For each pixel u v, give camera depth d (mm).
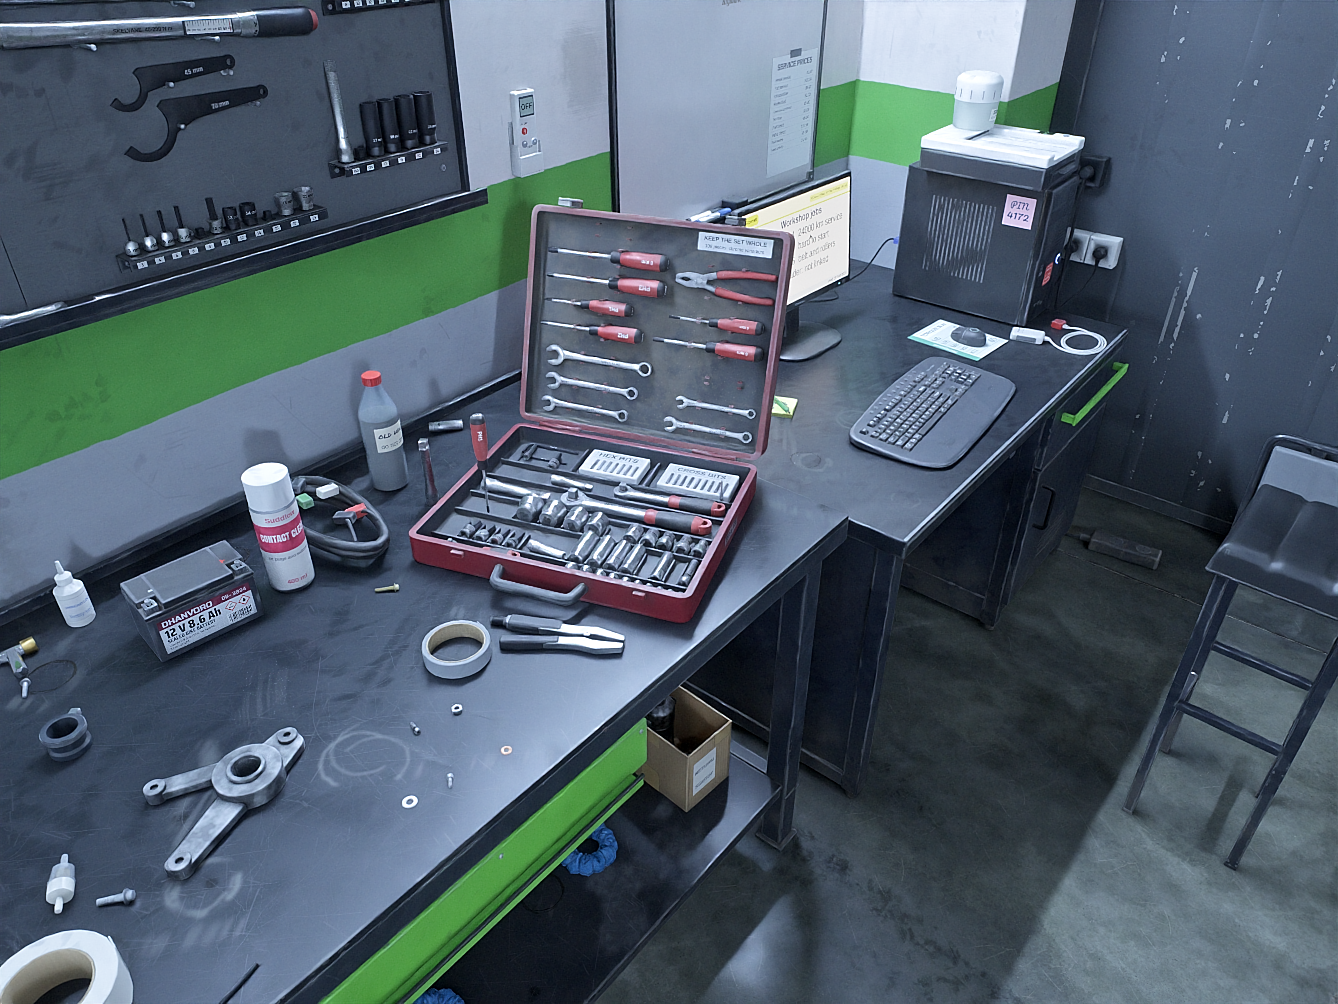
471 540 1538
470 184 1846
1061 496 2635
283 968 972
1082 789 2207
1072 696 2453
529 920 1714
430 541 1494
